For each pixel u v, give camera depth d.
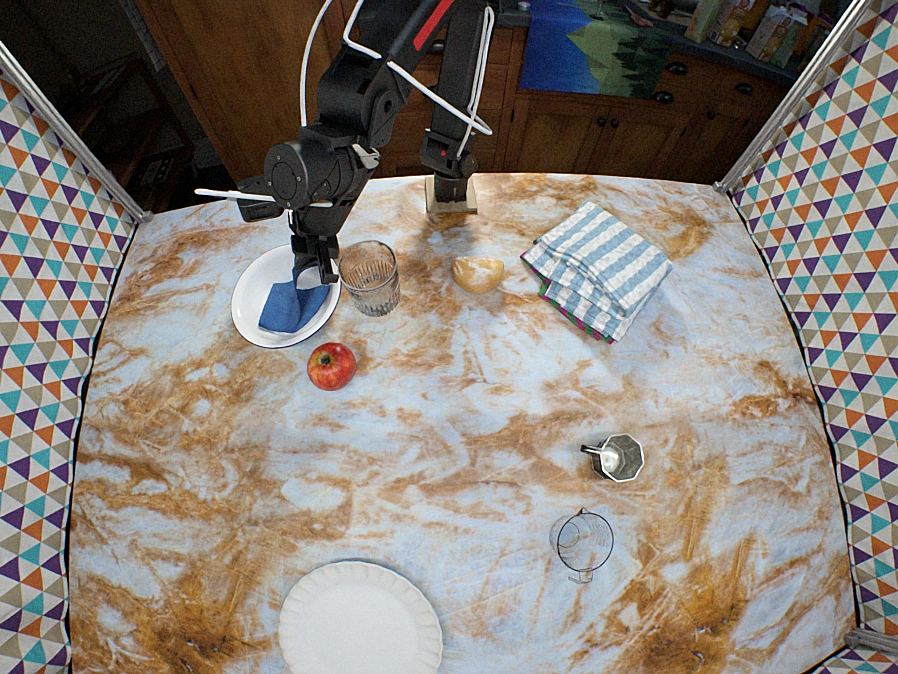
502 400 0.493
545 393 0.497
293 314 0.525
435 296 0.556
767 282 0.589
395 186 0.651
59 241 0.426
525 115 1.158
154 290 0.558
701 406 0.488
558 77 0.983
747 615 0.352
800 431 0.465
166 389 0.485
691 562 0.394
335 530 0.419
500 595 0.389
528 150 1.322
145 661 0.312
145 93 1.290
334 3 0.741
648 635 0.356
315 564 0.399
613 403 0.491
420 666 0.336
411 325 0.536
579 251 0.525
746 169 0.626
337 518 0.425
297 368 0.506
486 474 0.453
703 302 0.564
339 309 0.545
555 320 0.543
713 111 1.077
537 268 0.560
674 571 0.391
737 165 0.619
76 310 0.469
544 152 1.333
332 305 0.502
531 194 0.649
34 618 0.263
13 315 0.338
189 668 0.319
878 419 0.359
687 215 0.648
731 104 1.033
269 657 0.341
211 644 0.339
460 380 0.504
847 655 0.283
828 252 0.447
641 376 0.508
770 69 0.841
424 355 0.518
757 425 0.473
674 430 0.474
